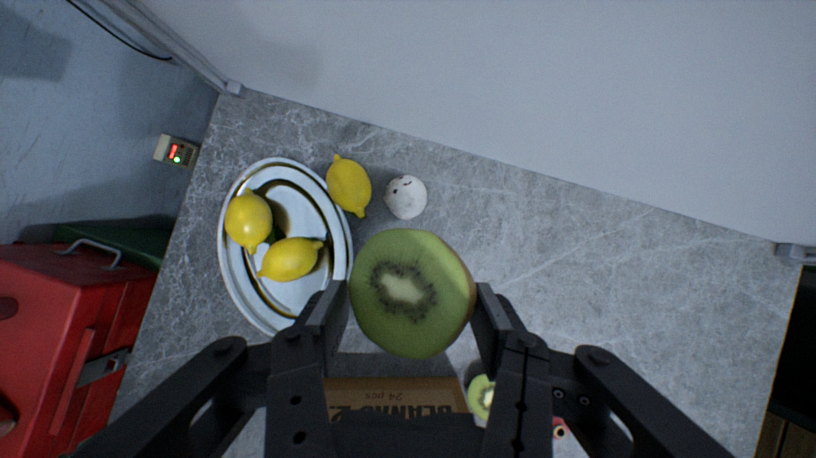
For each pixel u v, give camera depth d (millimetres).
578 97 226
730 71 164
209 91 1042
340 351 412
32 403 499
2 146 593
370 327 126
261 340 417
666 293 401
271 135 431
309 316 110
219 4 249
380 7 196
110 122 768
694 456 57
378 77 288
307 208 424
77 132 706
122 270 636
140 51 742
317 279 418
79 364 531
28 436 499
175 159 952
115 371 629
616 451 77
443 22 193
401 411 323
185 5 267
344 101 374
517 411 61
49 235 715
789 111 178
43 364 501
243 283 411
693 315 399
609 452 76
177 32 325
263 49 304
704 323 398
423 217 418
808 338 1157
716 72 167
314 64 302
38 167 656
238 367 83
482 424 401
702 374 395
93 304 536
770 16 131
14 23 558
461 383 405
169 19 302
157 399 69
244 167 430
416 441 60
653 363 397
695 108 200
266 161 412
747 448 388
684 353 397
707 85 178
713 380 394
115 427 62
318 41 258
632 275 404
